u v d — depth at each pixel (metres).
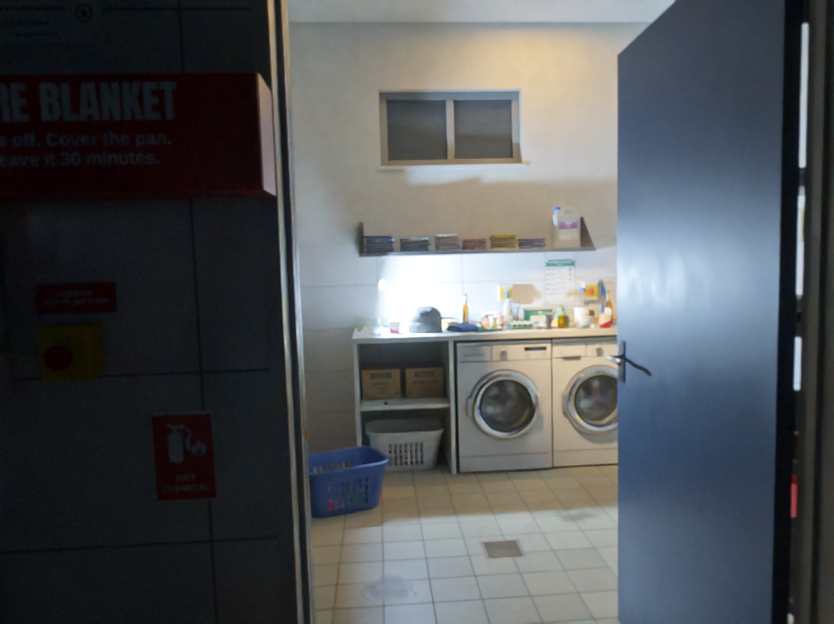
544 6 4.314
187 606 1.167
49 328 1.048
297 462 1.238
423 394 4.397
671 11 1.841
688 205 1.774
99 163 0.962
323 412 4.734
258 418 1.147
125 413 1.128
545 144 4.680
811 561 1.337
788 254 1.355
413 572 2.936
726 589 1.626
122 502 1.142
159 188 0.979
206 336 1.127
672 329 1.905
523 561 3.012
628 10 4.425
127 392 1.125
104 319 1.112
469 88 4.604
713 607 1.699
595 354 4.242
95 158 0.962
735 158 1.518
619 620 2.475
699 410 1.746
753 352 1.467
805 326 1.349
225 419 1.142
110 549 1.148
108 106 0.956
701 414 1.735
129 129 0.962
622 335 2.342
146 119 0.962
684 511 1.861
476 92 4.684
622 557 2.418
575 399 4.235
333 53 4.512
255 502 1.160
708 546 1.718
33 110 0.949
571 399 4.212
